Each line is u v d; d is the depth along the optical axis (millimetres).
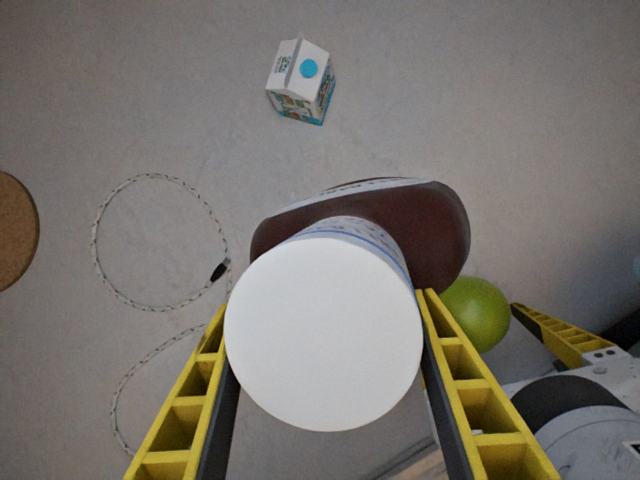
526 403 187
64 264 586
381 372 80
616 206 500
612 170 504
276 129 561
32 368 581
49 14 619
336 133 550
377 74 549
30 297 589
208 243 562
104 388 566
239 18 579
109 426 561
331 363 81
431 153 533
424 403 512
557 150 513
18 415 579
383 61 549
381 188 175
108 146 591
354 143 546
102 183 588
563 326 281
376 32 553
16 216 590
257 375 84
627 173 501
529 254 509
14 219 590
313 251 79
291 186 553
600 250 499
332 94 555
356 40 556
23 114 612
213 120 573
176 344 557
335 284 79
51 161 601
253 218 556
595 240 501
